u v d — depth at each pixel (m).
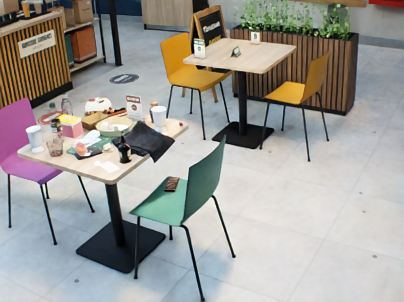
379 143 4.111
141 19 8.531
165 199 2.716
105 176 2.379
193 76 4.474
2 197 3.671
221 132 4.424
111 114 2.936
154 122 2.772
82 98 5.423
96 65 6.471
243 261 2.905
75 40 6.115
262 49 4.096
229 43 4.305
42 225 3.326
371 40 6.670
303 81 4.695
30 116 3.283
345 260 2.845
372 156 3.921
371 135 4.250
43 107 5.264
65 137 2.794
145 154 2.542
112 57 6.747
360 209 3.289
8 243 3.155
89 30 6.258
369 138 4.202
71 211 3.465
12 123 3.177
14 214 3.458
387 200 3.359
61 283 2.800
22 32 4.908
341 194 3.467
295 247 2.987
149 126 2.734
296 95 3.947
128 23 8.545
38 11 5.290
